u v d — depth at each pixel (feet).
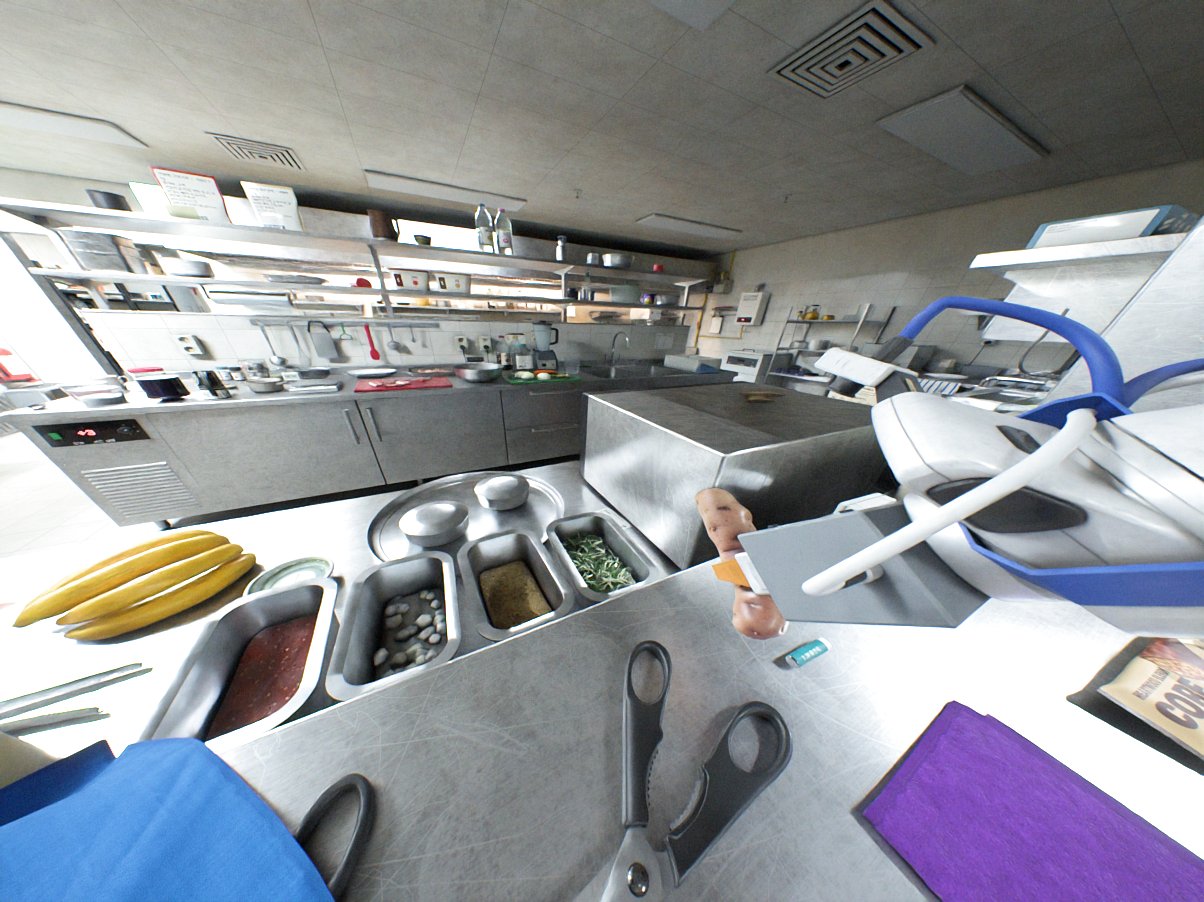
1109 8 3.414
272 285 5.299
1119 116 5.087
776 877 0.510
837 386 0.624
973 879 0.500
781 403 2.063
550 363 7.527
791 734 0.690
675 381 7.923
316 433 5.140
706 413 1.782
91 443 4.124
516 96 5.029
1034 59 4.075
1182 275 1.175
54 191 8.660
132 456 4.360
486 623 1.064
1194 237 1.145
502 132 6.015
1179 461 0.297
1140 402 1.294
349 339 6.365
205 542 1.500
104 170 8.201
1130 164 6.497
